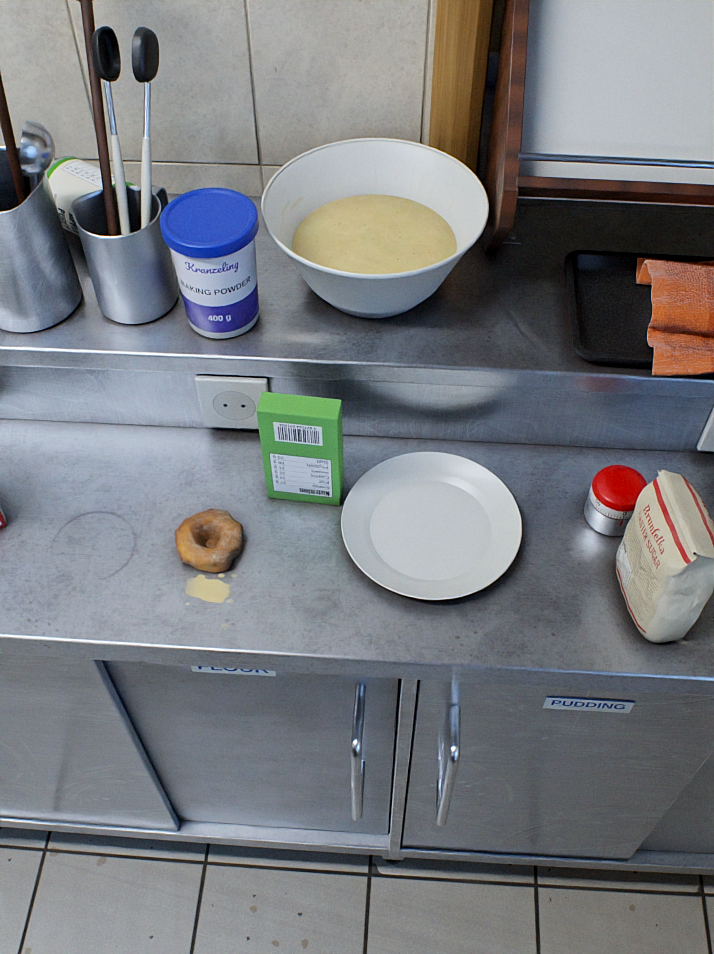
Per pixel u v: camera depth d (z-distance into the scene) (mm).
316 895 1679
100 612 1005
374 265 1060
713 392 1043
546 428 1119
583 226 1194
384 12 1040
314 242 1086
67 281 1069
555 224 1197
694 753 1169
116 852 1725
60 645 992
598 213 1211
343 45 1073
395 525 1066
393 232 1096
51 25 1075
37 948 1623
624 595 992
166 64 1105
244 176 1222
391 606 1008
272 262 1153
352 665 981
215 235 969
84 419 1164
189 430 1160
